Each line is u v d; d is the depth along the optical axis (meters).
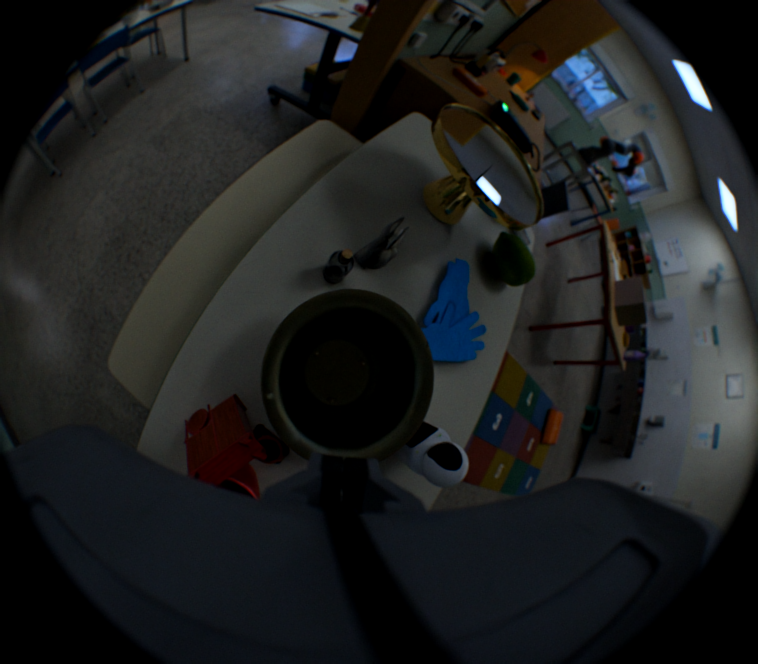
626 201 2.707
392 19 0.291
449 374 0.487
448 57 0.601
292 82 1.033
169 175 0.733
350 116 0.699
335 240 0.410
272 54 0.960
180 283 0.490
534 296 1.767
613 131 1.862
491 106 0.631
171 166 0.733
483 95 0.588
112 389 0.573
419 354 0.317
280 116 0.998
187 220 0.793
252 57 0.890
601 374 2.517
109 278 0.596
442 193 0.463
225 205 0.552
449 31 0.424
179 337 0.482
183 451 0.265
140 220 0.674
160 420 0.254
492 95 0.652
